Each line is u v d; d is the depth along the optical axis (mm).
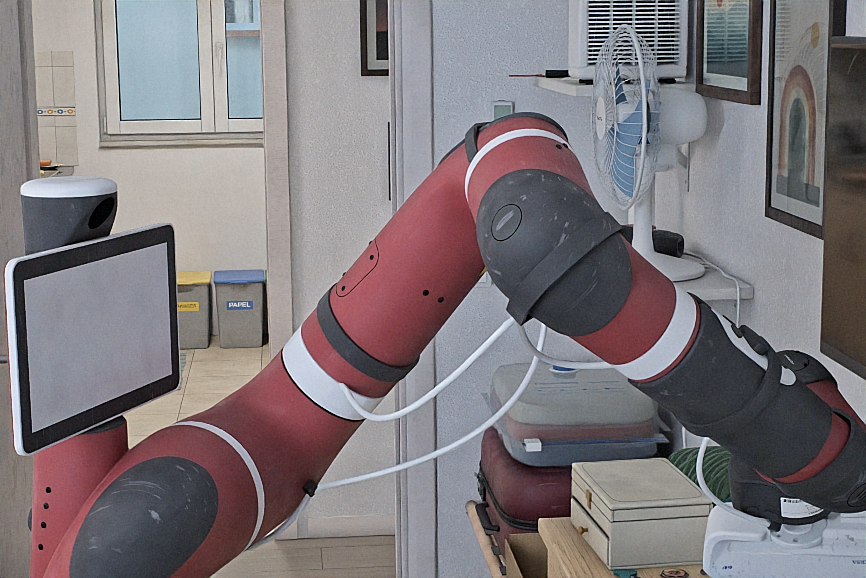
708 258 3041
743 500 1605
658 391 1306
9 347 1244
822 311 2140
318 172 4767
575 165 1315
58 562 1345
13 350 1243
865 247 1975
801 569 1652
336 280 4829
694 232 3140
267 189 4748
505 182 1274
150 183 7994
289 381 1466
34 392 1270
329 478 4935
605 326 1254
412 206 1409
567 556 2089
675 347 1279
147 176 7987
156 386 1450
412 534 3726
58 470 1353
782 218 2521
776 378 1333
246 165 8025
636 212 2872
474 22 3543
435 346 3663
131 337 1405
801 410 1353
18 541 3116
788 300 2564
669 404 1323
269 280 4796
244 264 8111
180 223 8044
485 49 3556
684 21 3063
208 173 8014
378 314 1423
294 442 1465
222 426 1415
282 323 4822
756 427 1336
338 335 1434
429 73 3538
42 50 7830
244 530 1380
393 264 1415
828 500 1416
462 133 3584
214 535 1346
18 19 3315
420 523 3719
